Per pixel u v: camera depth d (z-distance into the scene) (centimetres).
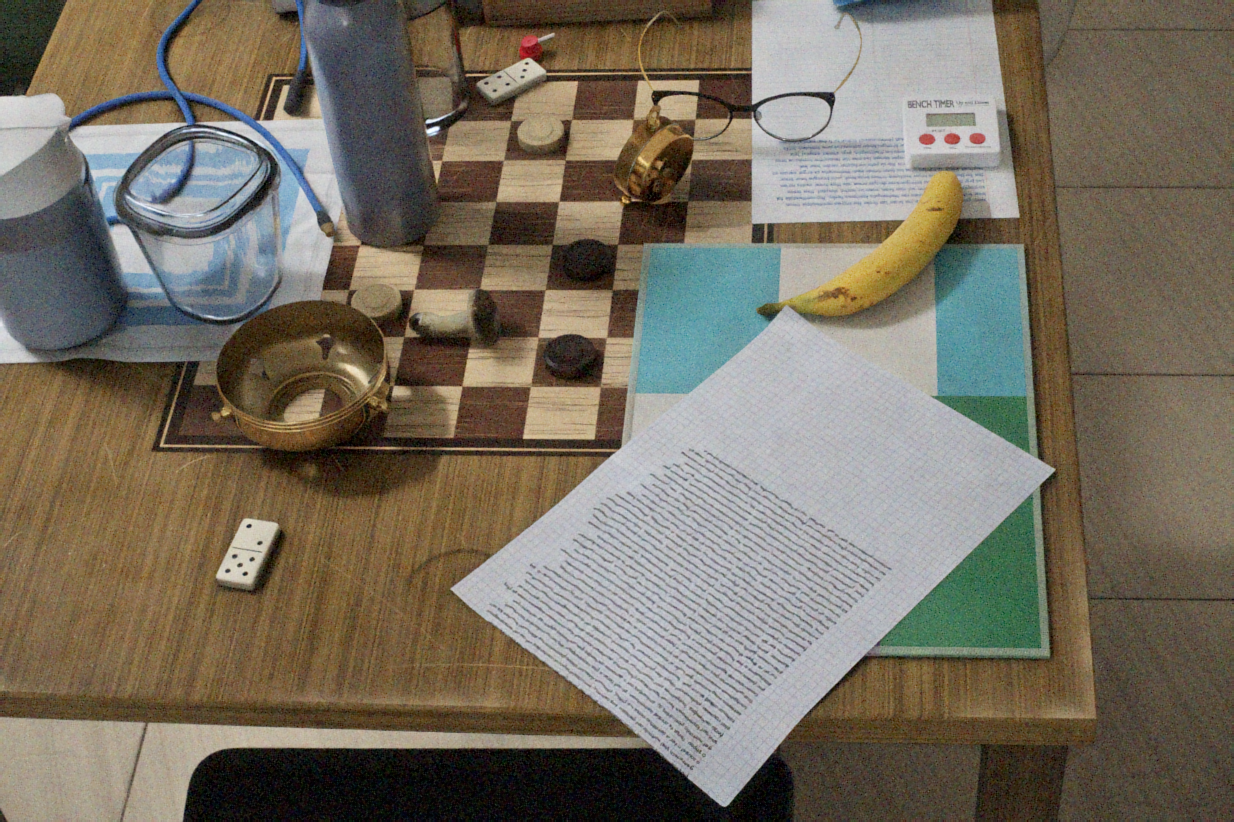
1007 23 158.3
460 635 123.2
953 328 136.6
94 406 138.1
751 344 136.9
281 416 136.0
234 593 126.6
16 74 256.2
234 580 126.3
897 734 118.2
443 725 121.1
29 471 134.6
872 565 124.0
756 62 157.1
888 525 126.0
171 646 124.2
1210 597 212.1
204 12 166.9
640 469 130.4
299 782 151.0
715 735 118.0
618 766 150.0
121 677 122.9
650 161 142.6
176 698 121.7
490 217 147.6
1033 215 143.8
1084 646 119.4
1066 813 196.4
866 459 129.6
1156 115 262.7
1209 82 266.4
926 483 127.9
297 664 122.6
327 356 139.6
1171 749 200.3
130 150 155.6
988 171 147.0
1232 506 219.7
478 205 148.6
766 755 117.4
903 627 120.9
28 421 137.6
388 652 122.8
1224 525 218.1
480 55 160.2
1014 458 128.8
